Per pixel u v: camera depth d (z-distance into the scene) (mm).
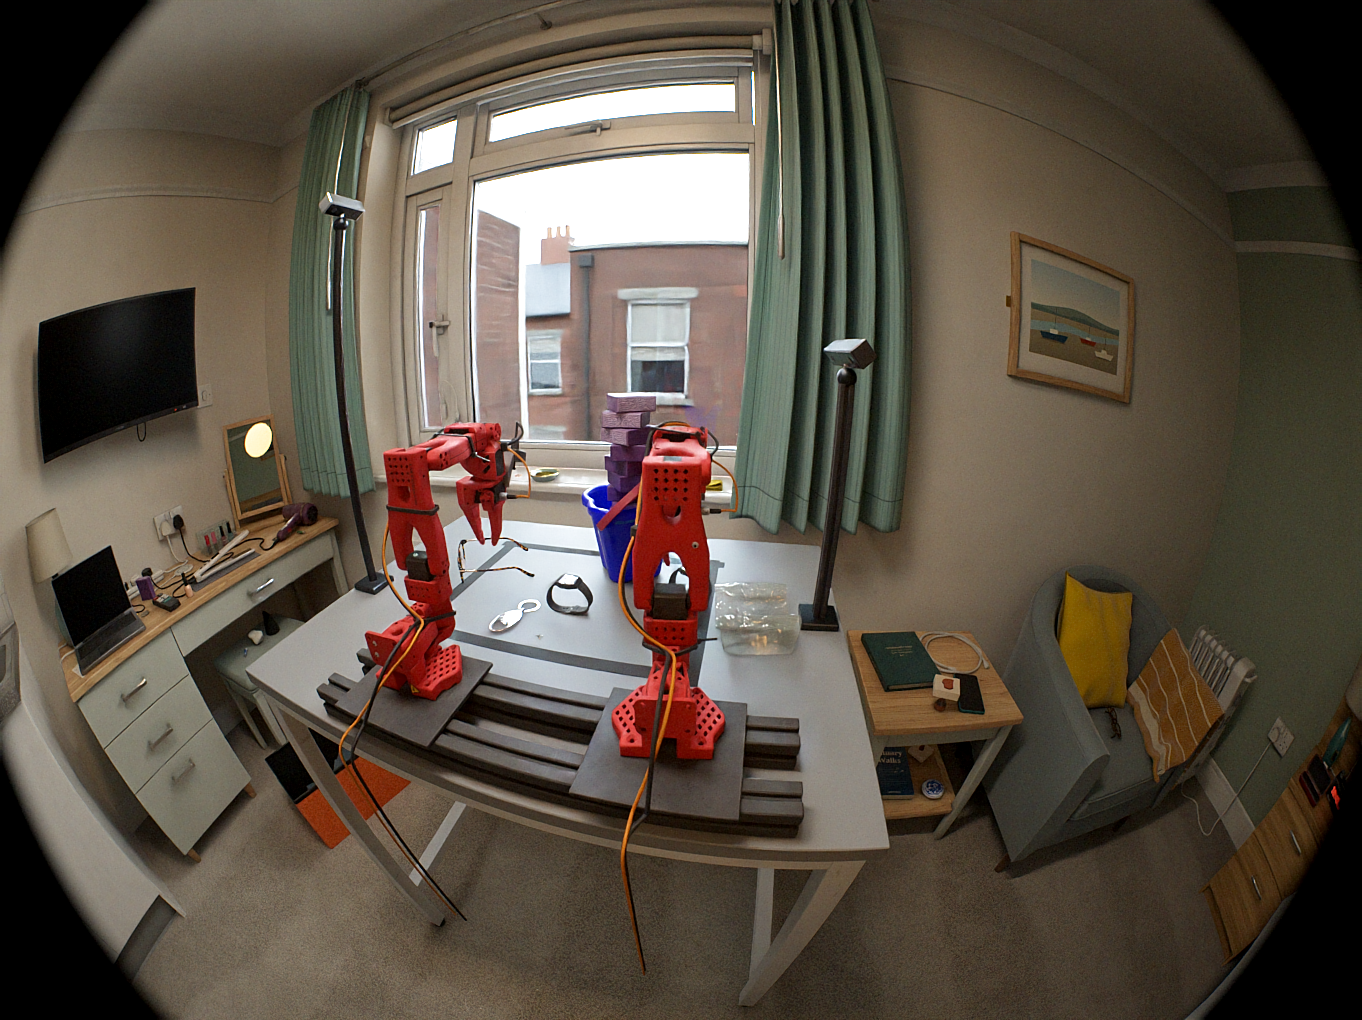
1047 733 786
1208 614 937
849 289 976
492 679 472
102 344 439
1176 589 1075
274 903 555
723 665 579
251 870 608
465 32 774
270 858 691
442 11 693
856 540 1236
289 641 521
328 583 1648
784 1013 581
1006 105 728
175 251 704
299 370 1166
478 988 587
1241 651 681
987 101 744
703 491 546
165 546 885
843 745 436
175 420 908
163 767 503
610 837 349
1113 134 639
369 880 791
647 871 1013
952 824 1052
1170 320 807
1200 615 990
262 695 970
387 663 361
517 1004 571
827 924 818
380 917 691
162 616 652
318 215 973
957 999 490
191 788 587
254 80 542
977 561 1197
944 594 1246
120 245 418
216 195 793
